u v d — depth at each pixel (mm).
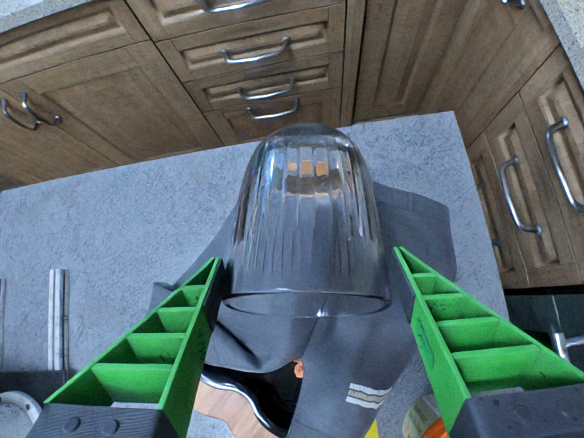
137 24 658
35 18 569
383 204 324
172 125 1061
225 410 299
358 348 295
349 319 302
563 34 418
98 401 101
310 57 838
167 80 846
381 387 298
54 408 83
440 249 314
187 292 132
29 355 448
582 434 68
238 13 673
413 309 121
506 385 98
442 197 434
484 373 94
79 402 94
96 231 484
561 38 424
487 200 770
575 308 462
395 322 303
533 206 597
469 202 428
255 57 756
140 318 443
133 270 461
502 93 634
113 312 449
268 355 307
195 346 111
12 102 813
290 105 1042
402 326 302
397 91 1069
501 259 753
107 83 822
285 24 720
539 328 560
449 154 448
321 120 1169
